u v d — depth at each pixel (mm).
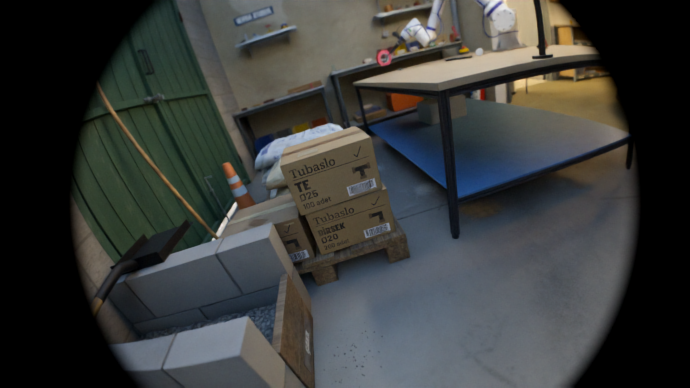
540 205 1198
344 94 3303
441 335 787
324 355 832
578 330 647
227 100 2789
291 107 3271
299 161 889
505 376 621
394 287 1016
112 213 989
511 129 1578
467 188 1095
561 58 850
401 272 1077
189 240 1515
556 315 717
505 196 1347
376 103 3418
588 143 1150
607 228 930
